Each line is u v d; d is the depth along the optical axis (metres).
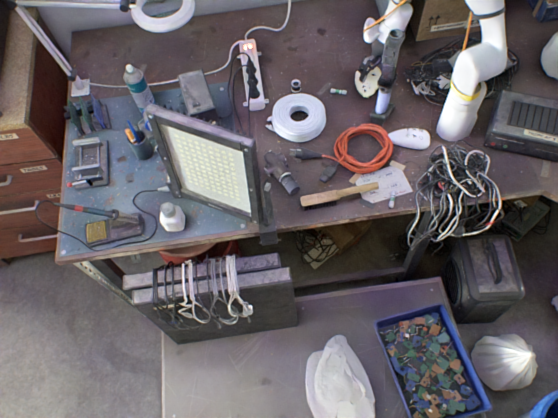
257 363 1.990
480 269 1.905
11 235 2.184
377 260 2.340
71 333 2.266
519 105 1.520
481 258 1.925
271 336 2.035
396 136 1.565
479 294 1.861
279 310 1.811
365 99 1.670
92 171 1.559
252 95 1.637
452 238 2.370
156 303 1.540
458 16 1.697
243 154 1.046
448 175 1.466
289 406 1.910
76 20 1.860
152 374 2.161
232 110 1.666
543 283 2.248
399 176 1.525
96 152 1.615
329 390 1.861
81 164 1.584
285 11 1.882
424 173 1.525
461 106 1.429
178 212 1.435
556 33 1.640
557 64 1.591
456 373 1.909
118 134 1.659
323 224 1.481
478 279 1.887
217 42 1.830
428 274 2.295
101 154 1.611
